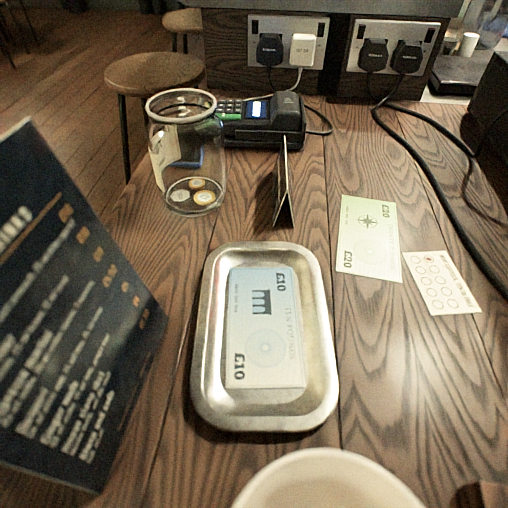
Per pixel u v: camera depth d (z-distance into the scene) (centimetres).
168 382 29.2
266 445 26.0
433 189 48.0
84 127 231.2
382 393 28.7
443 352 31.3
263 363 29.9
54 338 20.1
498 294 35.8
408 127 60.1
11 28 389.9
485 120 57.2
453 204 45.8
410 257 39.1
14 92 269.8
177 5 435.2
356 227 42.3
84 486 22.1
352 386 29.1
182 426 26.8
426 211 44.7
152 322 30.5
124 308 26.7
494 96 55.2
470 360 30.8
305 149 54.6
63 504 23.2
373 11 57.2
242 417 26.0
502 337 32.4
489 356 31.0
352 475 20.0
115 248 25.7
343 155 53.6
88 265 23.0
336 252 39.6
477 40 78.1
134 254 39.0
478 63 74.4
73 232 21.7
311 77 66.4
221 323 32.7
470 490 22.6
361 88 66.9
